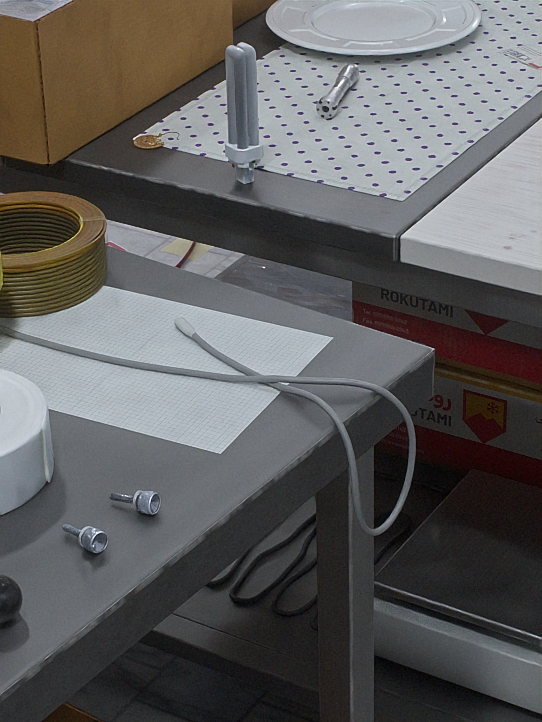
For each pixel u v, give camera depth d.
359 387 1.580
